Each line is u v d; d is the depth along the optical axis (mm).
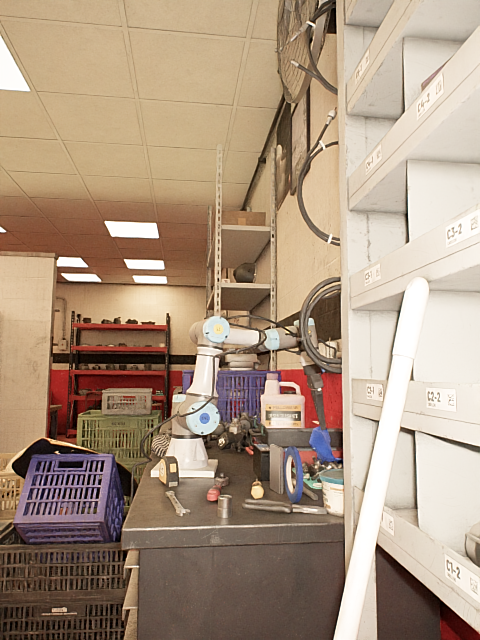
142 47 2403
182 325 8947
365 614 780
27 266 4328
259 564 923
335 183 1873
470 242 486
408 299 563
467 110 523
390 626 940
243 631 906
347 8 880
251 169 3842
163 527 891
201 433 1259
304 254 2335
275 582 923
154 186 4209
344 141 870
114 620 1952
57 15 2189
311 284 2196
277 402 1914
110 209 4819
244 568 919
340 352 1704
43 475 1958
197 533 896
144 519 935
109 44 2383
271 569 924
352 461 804
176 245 6179
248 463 1514
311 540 920
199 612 900
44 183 4163
